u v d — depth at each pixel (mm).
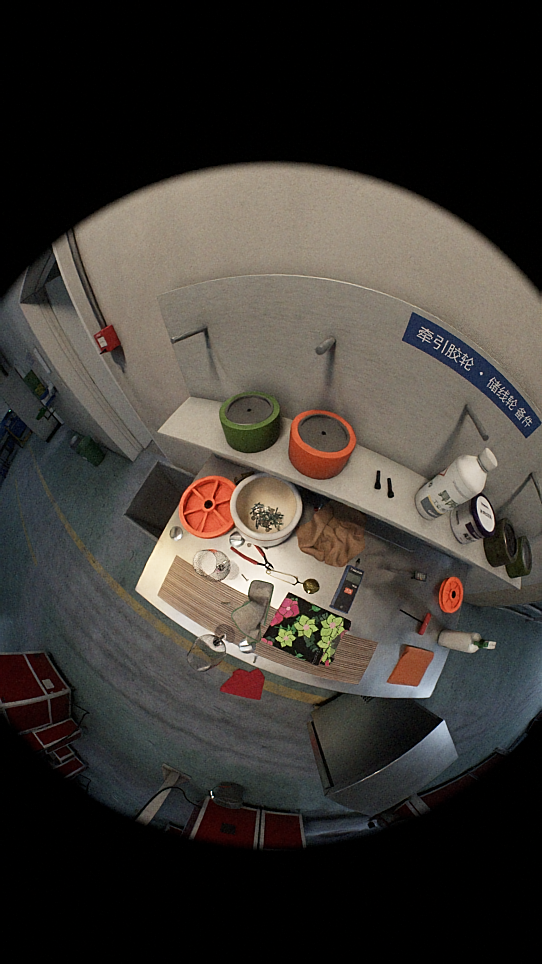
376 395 266
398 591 544
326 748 442
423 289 90
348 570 555
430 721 273
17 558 1225
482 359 99
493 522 226
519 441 129
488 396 132
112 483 1715
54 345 396
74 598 1187
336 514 640
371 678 426
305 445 298
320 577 578
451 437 239
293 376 309
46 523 1511
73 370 688
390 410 276
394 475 358
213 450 384
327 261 116
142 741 598
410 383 212
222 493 679
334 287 135
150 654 1084
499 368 86
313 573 583
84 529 1498
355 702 739
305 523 609
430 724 256
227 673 1072
